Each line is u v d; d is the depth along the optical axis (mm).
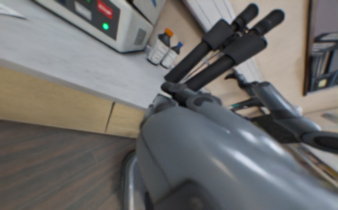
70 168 483
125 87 187
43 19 173
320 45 504
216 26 223
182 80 355
